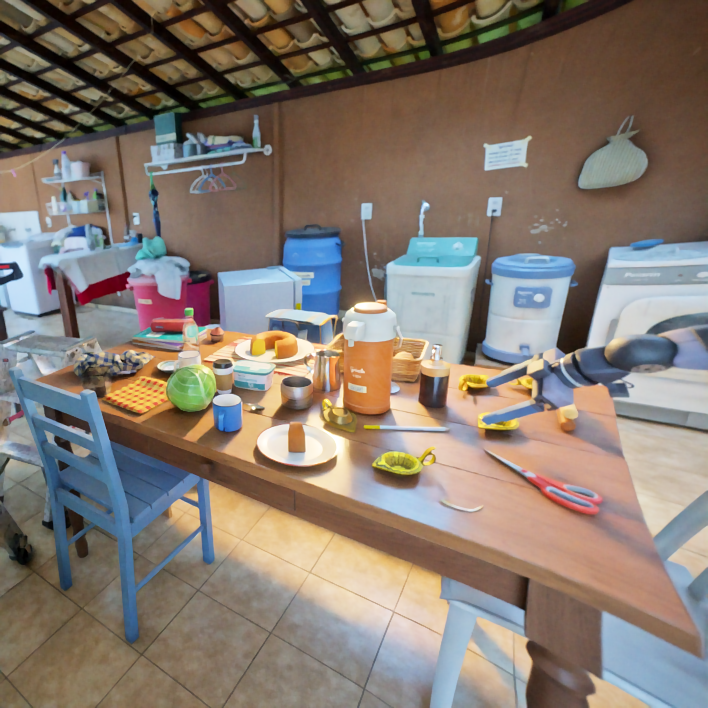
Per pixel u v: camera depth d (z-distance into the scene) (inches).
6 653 58.92
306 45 129.30
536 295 105.71
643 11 102.11
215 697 51.71
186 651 57.18
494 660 53.92
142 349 75.28
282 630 58.76
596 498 33.80
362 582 64.69
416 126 126.88
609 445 40.46
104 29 133.86
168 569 69.79
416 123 126.67
